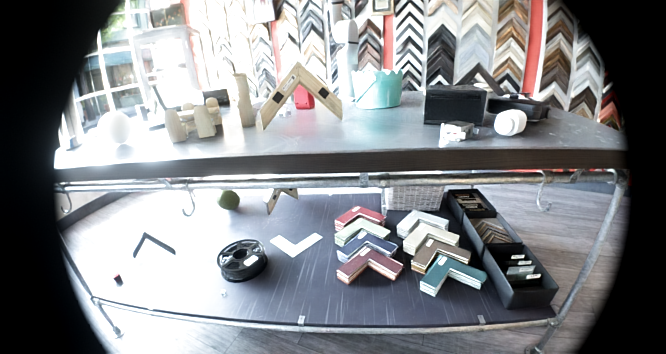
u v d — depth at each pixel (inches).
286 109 32.16
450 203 53.15
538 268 33.00
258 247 42.17
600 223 59.84
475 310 31.21
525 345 34.89
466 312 31.10
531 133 20.68
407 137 20.88
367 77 32.93
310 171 18.98
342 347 38.01
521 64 68.40
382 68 84.82
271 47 95.64
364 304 33.55
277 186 22.29
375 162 18.32
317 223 51.70
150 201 87.39
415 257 39.04
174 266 41.54
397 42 78.64
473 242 41.63
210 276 39.34
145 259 43.21
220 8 94.41
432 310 31.91
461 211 47.10
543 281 31.68
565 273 46.71
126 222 74.56
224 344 38.70
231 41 100.53
